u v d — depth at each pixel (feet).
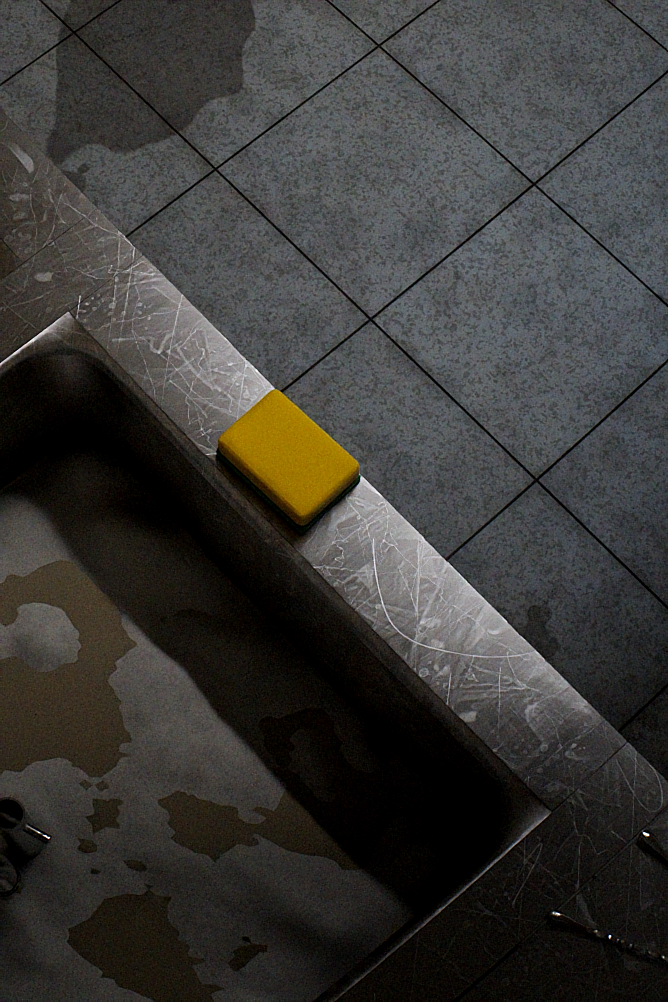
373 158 8.350
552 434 7.634
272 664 5.193
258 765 5.058
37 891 4.891
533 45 8.621
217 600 5.318
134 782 5.053
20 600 5.352
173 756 5.073
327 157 8.364
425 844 4.848
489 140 8.371
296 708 5.147
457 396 7.745
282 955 4.781
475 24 8.695
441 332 7.899
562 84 8.505
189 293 8.050
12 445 5.365
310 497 4.680
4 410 5.166
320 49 8.661
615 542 7.376
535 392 7.735
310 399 7.772
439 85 8.531
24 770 5.088
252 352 7.894
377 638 4.594
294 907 4.783
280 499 4.692
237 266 8.106
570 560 7.349
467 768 4.560
